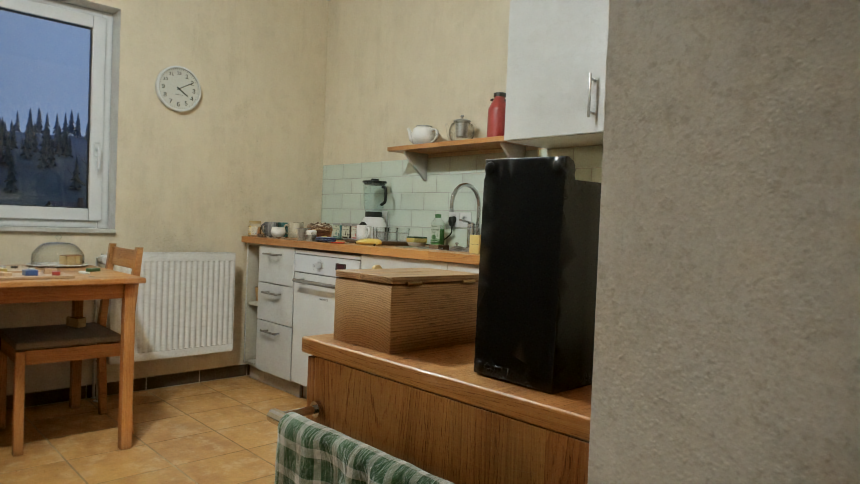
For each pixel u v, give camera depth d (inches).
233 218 156.83
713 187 14.69
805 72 13.33
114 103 139.25
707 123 14.80
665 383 15.47
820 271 13.09
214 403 135.79
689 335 15.05
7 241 124.54
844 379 12.76
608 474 16.56
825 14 13.08
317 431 28.43
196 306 146.13
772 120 13.79
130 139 139.42
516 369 25.56
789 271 13.51
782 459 13.56
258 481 96.28
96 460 101.98
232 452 107.90
